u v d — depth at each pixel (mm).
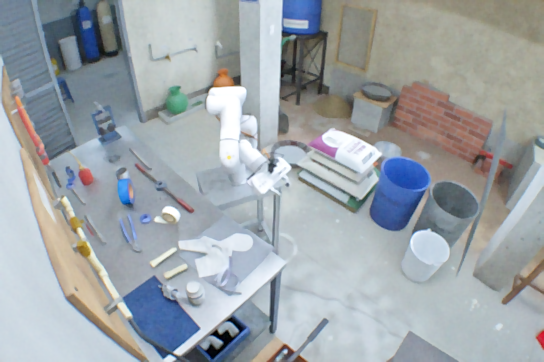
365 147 2440
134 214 1322
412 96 3324
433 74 3112
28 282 296
